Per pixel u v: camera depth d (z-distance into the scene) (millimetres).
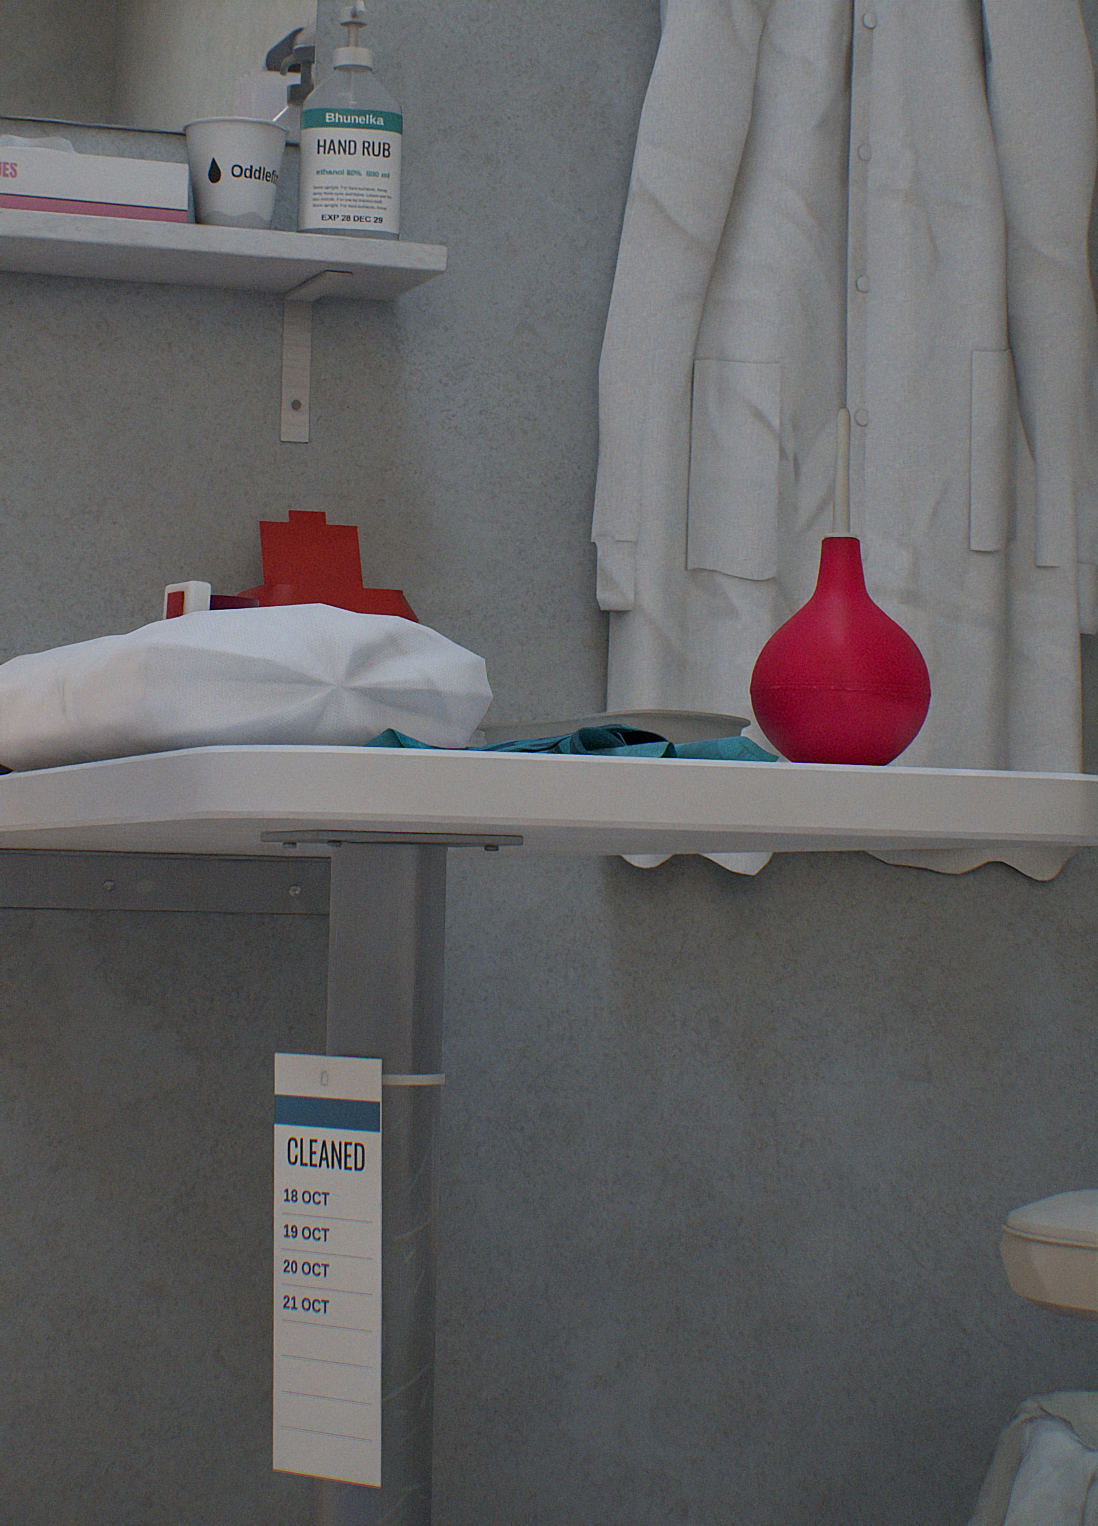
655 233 2919
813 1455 2947
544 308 2972
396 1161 1827
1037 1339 3021
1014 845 1807
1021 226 3029
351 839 1811
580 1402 2889
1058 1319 3029
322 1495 1821
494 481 2943
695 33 2933
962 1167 3015
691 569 2932
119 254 2743
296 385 2893
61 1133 2777
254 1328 2810
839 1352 2964
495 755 1603
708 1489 2916
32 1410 2749
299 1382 1825
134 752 1945
